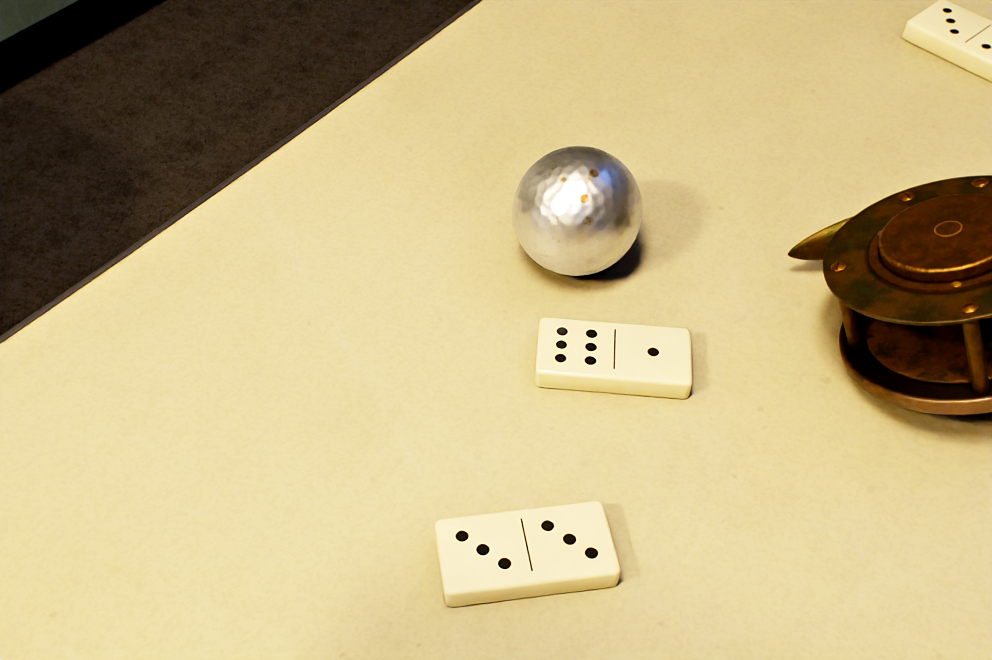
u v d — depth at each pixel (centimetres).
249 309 39.2
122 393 36.8
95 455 35.3
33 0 155.7
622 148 44.9
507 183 43.5
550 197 37.6
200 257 40.7
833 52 48.9
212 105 164.4
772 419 36.6
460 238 41.6
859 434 36.3
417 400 36.8
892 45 49.2
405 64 48.0
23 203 150.7
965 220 34.8
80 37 173.3
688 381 36.5
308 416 36.3
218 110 163.7
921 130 45.7
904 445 36.1
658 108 46.5
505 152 44.6
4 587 32.4
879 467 35.5
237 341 38.2
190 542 33.4
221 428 36.0
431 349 38.2
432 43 49.0
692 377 37.6
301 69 170.1
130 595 32.3
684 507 34.4
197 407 36.5
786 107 46.6
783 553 33.5
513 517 33.1
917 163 44.5
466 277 40.3
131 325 38.6
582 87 47.3
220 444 35.6
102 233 147.6
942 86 47.5
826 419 36.6
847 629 32.1
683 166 44.3
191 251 40.9
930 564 33.4
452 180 43.5
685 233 41.9
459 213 42.4
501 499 34.5
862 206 42.9
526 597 32.3
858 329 37.2
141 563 32.9
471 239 41.5
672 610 32.3
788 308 39.6
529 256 41.0
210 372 37.4
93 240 146.7
